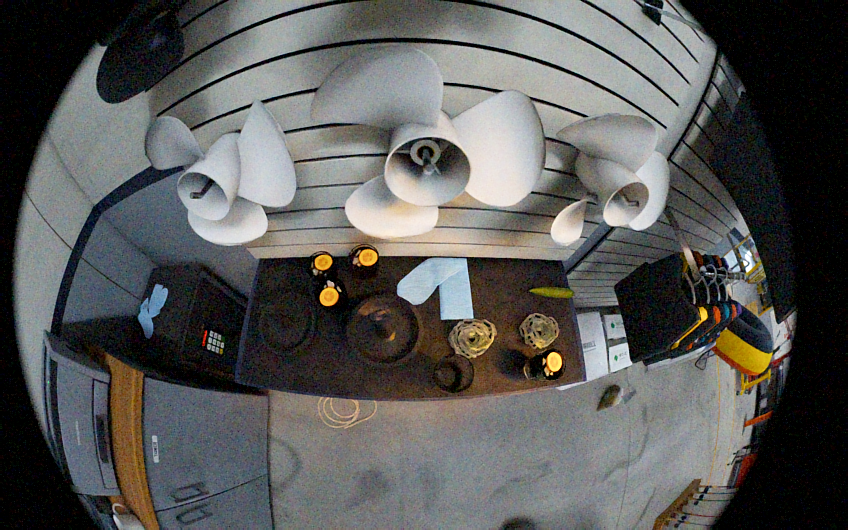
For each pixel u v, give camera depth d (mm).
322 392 597
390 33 215
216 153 285
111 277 495
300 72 259
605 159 302
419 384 612
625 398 891
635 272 534
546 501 819
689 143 217
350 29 204
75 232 254
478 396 599
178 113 247
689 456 624
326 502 861
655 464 741
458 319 693
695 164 253
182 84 197
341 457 987
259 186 351
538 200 517
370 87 241
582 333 1066
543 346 635
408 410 1107
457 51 239
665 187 283
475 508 849
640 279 511
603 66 189
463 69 266
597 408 1044
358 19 190
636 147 232
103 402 214
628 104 231
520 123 281
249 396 848
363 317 649
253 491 666
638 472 760
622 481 765
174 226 579
